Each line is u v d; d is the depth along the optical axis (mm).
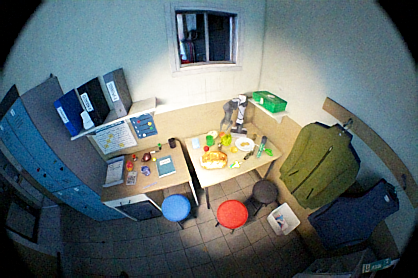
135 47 666
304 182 846
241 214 1056
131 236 1180
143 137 1201
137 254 1017
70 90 589
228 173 1071
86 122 720
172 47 772
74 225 1052
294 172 950
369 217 292
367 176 398
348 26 221
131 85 850
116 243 1064
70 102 563
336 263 445
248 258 1027
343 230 477
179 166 1139
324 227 672
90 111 616
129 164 1067
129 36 588
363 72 295
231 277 874
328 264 567
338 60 420
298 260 878
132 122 1049
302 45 614
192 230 1315
